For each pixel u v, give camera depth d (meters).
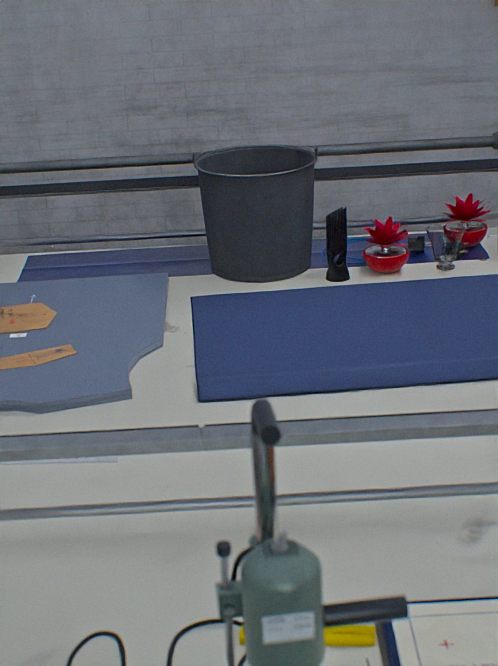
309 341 2.522
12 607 1.680
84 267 3.075
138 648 1.577
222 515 1.884
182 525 1.863
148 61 4.963
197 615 1.639
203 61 4.966
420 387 2.289
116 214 5.197
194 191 5.165
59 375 2.378
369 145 3.478
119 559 1.781
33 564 1.781
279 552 1.173
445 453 2.036
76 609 1.667
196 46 4.943
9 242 3.146
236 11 4.895
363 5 4.894
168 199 5.176
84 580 1.734
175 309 2.757
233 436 1.731
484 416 1.736
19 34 4.915
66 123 5.050
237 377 2.331
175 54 4.954
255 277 2.892
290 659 1.179
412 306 2.681
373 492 1.821
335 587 1.684
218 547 1.210
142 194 5.166
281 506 1.901
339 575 1.711
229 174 3.044
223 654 1.556
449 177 5.159
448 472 1.974
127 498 1.951
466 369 2.307
